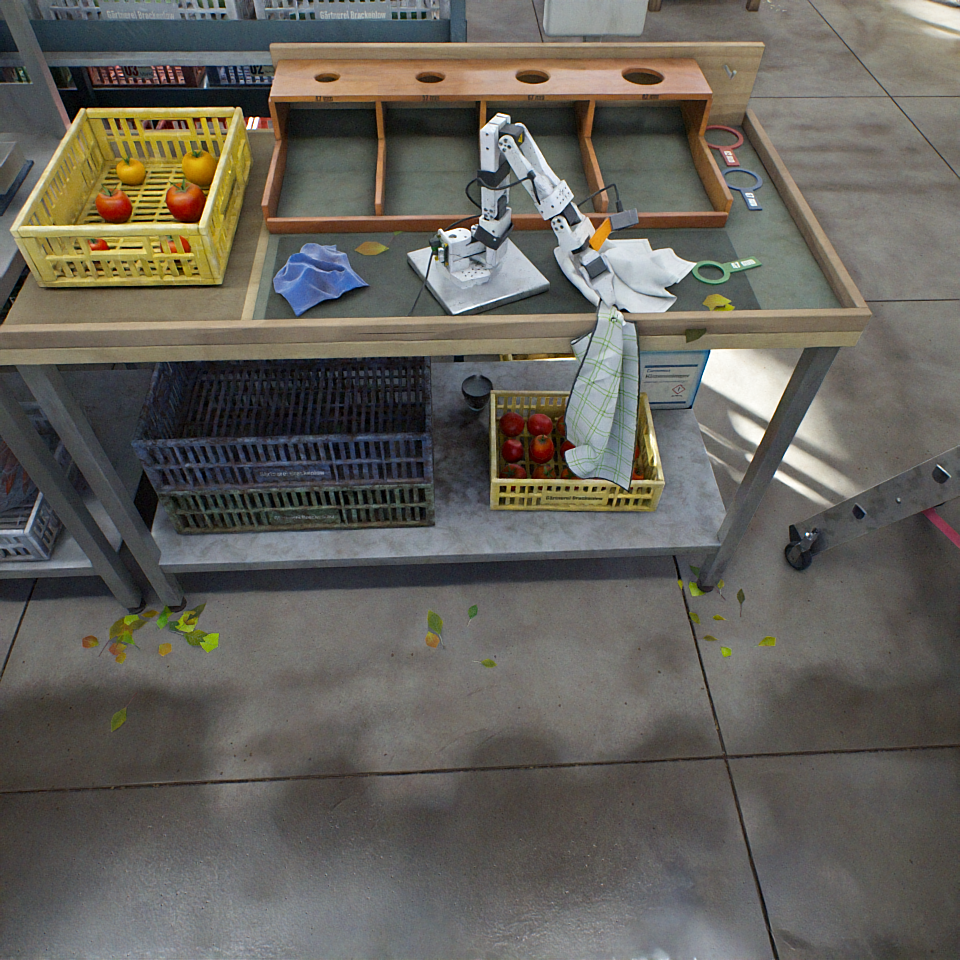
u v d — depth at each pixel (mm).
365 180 1484
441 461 1916
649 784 1633
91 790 1604
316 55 1499
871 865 1541
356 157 1521
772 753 1682
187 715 1710
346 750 1667
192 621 1854
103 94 1991
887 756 1681
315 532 1773
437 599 1908
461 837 1559
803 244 1375
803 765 1665
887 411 2355
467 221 1364
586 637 1850
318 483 1634
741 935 1459
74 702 1724
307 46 1487
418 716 1718
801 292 1286
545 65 1505
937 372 2471
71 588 1908
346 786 1619
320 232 1366
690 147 1559
